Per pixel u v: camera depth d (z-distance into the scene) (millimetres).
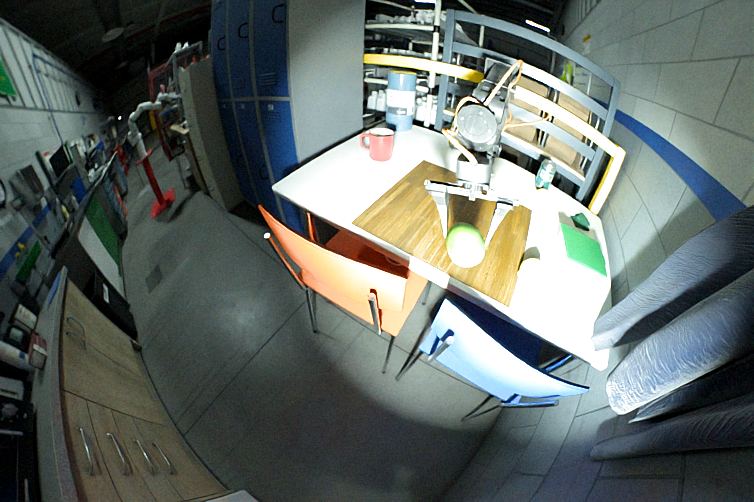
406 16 6686
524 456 391
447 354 660
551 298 462
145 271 1248
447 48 785
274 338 1099
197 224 1622
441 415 873
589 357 341
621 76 356
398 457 729
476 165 280
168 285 1209
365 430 826
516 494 237
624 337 244
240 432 712
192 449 511
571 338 386
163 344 914
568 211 699
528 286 487
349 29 721
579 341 376
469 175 303
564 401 435
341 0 555
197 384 825
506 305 455
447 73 826
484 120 288
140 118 4403
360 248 926
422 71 1302
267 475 568
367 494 571
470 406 891
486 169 289
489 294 474
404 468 684
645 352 120
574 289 475
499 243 571
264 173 1262
